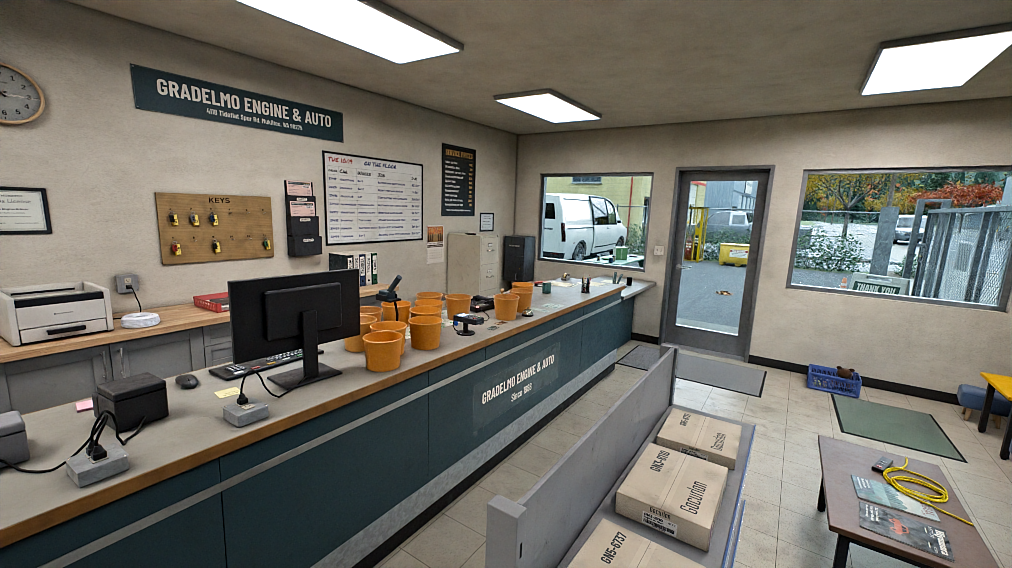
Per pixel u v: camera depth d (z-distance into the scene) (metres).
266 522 1.571
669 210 5.309
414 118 4.685
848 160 4.333
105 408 1.435
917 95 3.746
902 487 2.084
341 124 3.969
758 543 2.293
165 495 1.298
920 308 4.180
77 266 2.655
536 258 6.455
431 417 2.250
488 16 2.424
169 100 2.915
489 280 5.343
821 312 4.601
